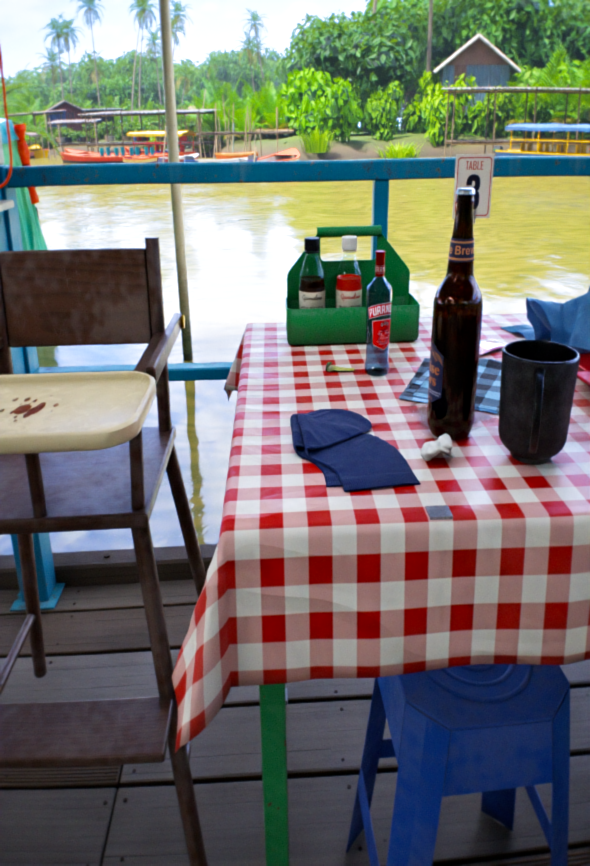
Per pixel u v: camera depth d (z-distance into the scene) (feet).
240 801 4.215
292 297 3.923
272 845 2.515
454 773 2.705
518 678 2.888
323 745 4.582
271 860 2.539
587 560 2.098
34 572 4.661
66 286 3.967
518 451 2.341
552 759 2.743
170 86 16.056
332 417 2.750
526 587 2.109
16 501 3.427
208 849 3.929
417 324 3.719
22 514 3.310
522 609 2.127
